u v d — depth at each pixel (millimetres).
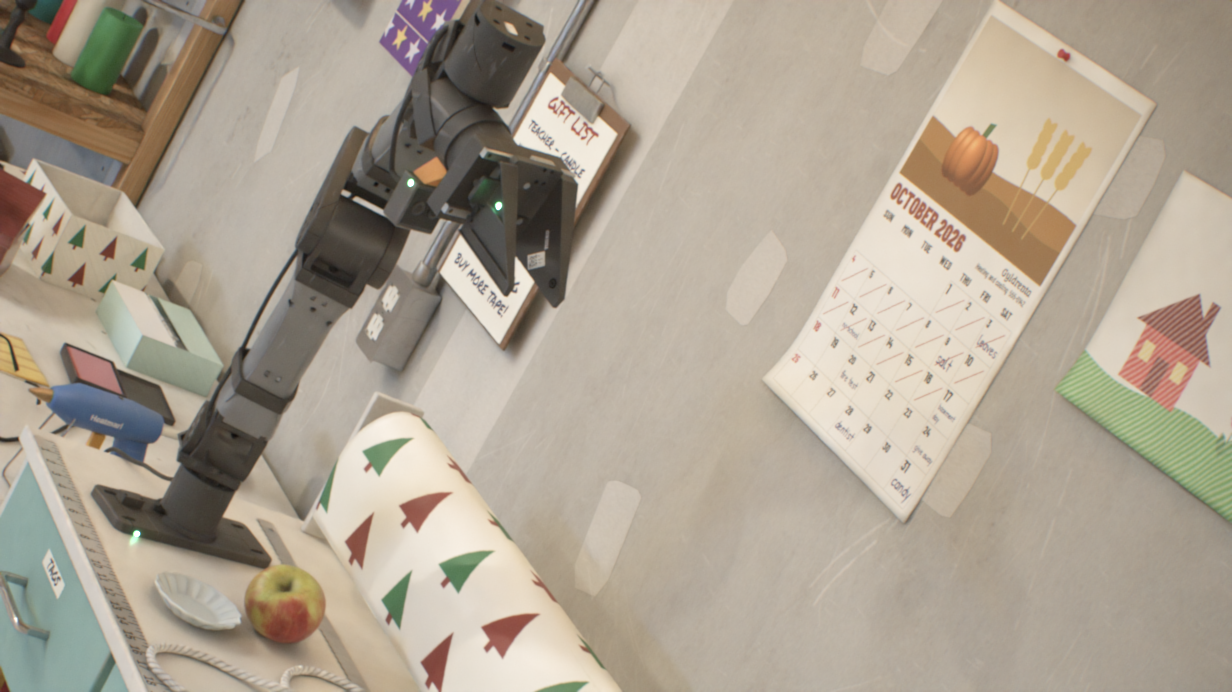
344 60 3580
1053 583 2155
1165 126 2201
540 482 2852
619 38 2995
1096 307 2210
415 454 2645
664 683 2559
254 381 2484
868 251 2492
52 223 3575
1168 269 2146
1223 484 2022
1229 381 2052
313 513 2775
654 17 2944
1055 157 2307
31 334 3343
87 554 2427
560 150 2985
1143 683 2036
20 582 2527
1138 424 2119
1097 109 2278
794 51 2697
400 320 3144
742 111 2744
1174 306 2128
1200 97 2174
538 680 2315
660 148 2854
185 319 3560
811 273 2561
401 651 2512
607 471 2752
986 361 2305
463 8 3218
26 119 3901
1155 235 2171
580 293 2900
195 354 3445
